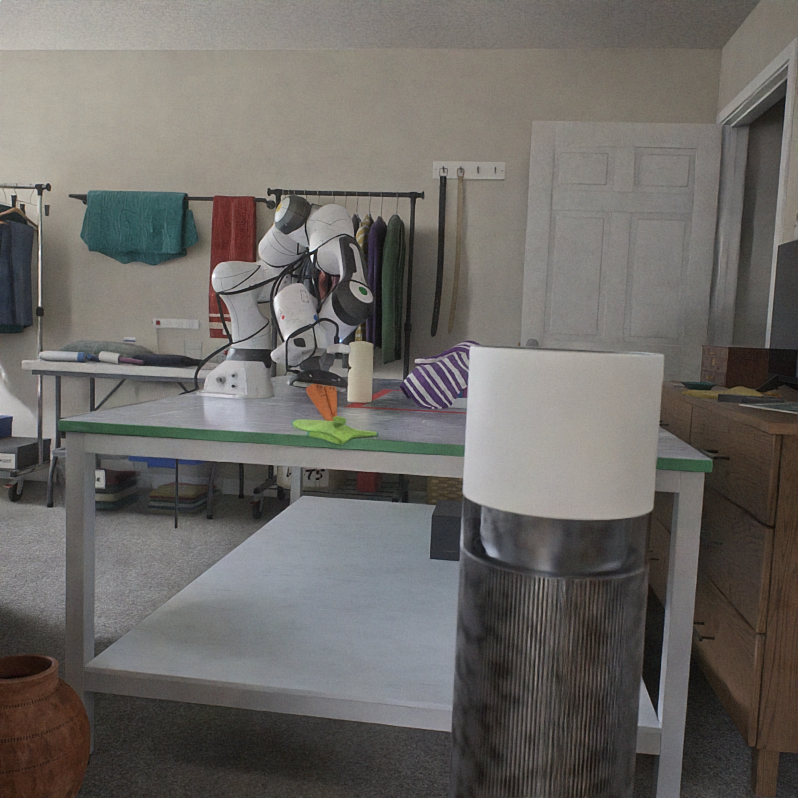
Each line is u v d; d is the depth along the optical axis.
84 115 4.350
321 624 1.949
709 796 1.685
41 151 4.399
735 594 1.810
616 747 0.935
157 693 1.646
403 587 2.252
